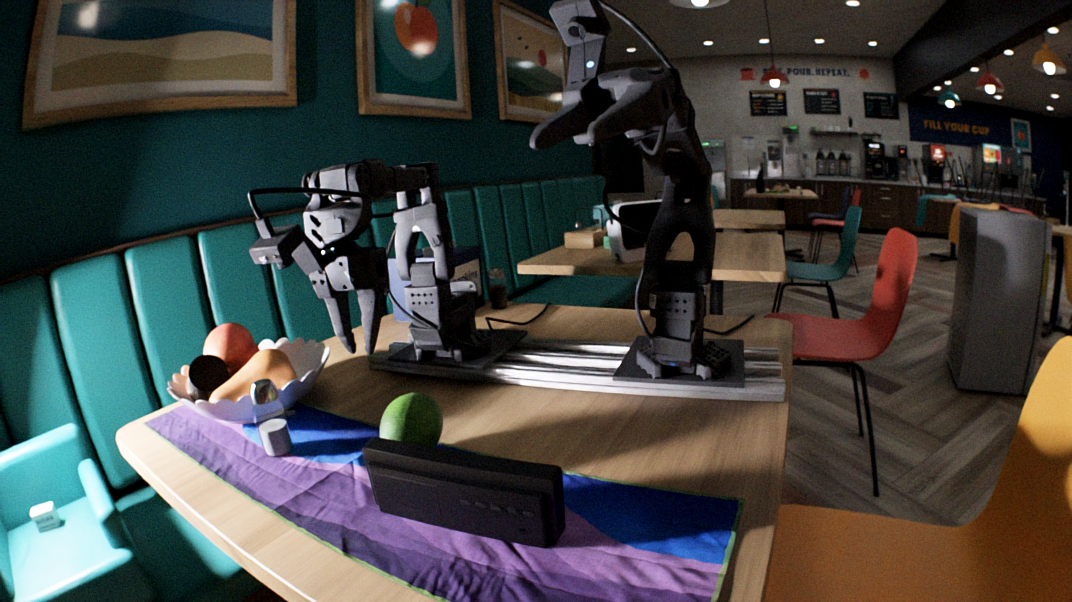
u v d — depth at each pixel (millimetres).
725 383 524
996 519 479
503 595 291
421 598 290
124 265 842
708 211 511
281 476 432
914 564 542
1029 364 1595
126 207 914
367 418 558
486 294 2091
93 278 759
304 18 1317
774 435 454
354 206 430
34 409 608
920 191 6417
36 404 614
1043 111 4891
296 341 686
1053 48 2256
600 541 339
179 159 1034
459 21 2018
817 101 7357
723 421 495
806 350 1407
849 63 6892
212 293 1042
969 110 6018
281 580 298
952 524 1085
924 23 4413
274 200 1334
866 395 1328
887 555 577
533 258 1557
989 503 515
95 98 770
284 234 384
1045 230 1441
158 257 907
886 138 6958
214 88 1081
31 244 681
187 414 562
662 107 321
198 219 1111
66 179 749
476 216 2062
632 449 463
